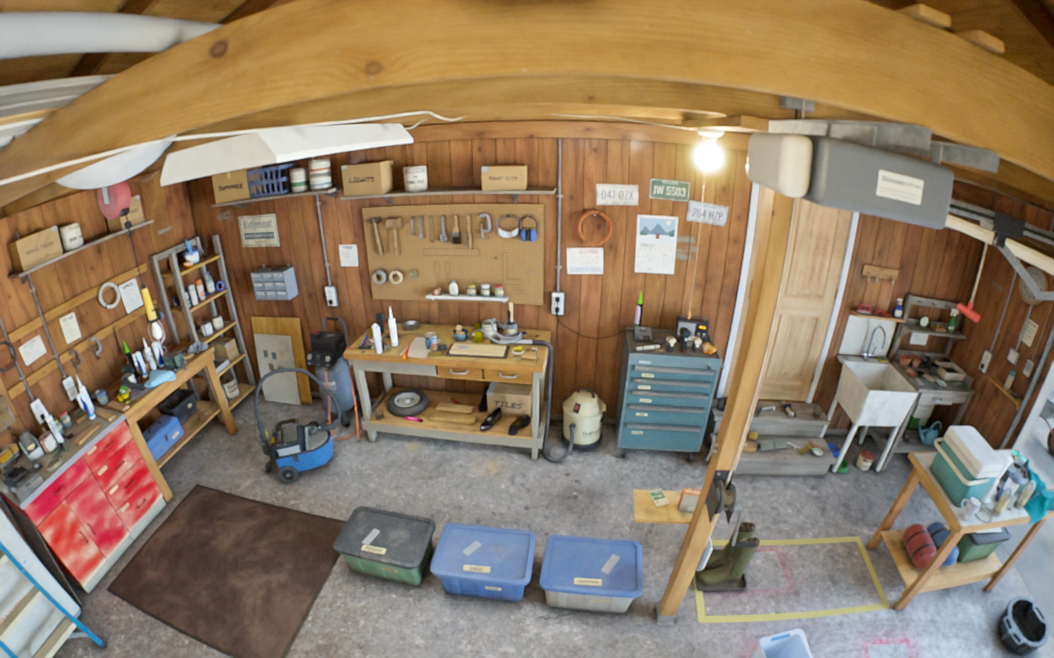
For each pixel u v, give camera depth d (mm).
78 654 1710
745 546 1709
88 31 425
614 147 2964
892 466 3156
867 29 431
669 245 3215
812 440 3358
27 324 2156
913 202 650
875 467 3185
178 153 1288
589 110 1871
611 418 4013
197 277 4005
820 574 2376
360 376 3605
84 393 2470
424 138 3144
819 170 688
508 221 3337
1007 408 2210
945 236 2597
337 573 2647
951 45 388
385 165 3130
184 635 2065
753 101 1113
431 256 3578
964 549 1896
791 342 3359
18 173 820
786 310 3245
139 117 699
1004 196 2154
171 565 2523
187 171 1317
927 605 1913
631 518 3042
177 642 2009
